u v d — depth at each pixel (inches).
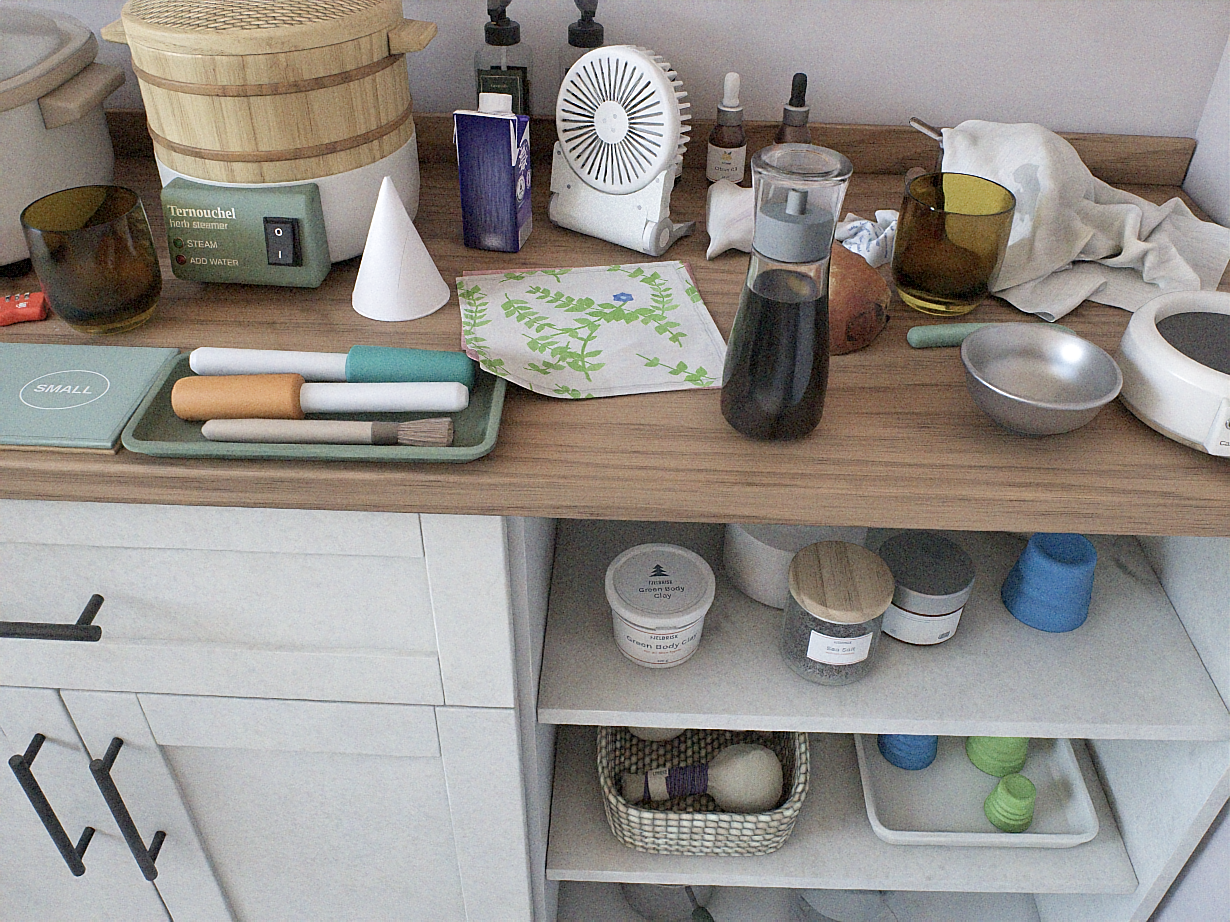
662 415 25.43
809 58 35.85
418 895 36.51
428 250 32.33
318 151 28.21
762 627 34.27
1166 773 35.29
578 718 31.66
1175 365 23.99
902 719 31.33
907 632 33.25
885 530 38.23
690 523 38.37
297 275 28.95
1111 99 36.33
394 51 28.67
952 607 32.52
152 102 28.08
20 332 28.11
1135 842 37.23
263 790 32.86
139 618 28.09
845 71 36.08
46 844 35.40
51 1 35.25
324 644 28.49
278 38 26.15
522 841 33.67
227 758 31.88
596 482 23.38
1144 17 34.57
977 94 36.41
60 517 25.54
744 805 37.30
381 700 29.48
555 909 44.11
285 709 29.87
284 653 28.38
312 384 24.29
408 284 28.63
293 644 28.53
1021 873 37.06
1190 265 31.77
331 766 31.94
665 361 27.23
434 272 29.34
